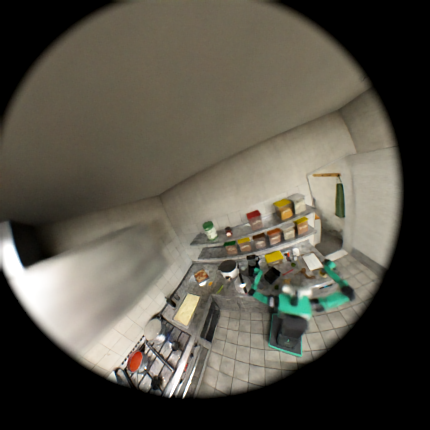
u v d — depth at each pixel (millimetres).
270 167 948
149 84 121
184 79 138
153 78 110
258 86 179
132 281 252
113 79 71
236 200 1225
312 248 604
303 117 427
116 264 243
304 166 708
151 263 384
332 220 786
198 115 302
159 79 118
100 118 129
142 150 374
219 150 812
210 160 1033
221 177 1269
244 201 1177
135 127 232
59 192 193
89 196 421
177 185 1608
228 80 159
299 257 660
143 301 628
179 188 1599
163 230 1592
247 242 1075
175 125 317
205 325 552
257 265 918
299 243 797
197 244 1269
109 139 209
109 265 217
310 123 523
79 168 206
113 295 157
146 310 566
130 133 244
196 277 1283
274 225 793
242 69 119
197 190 1459
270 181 977
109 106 119
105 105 110
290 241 688
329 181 794
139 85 113
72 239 401
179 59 84
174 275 1262
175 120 289
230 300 742
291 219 679
